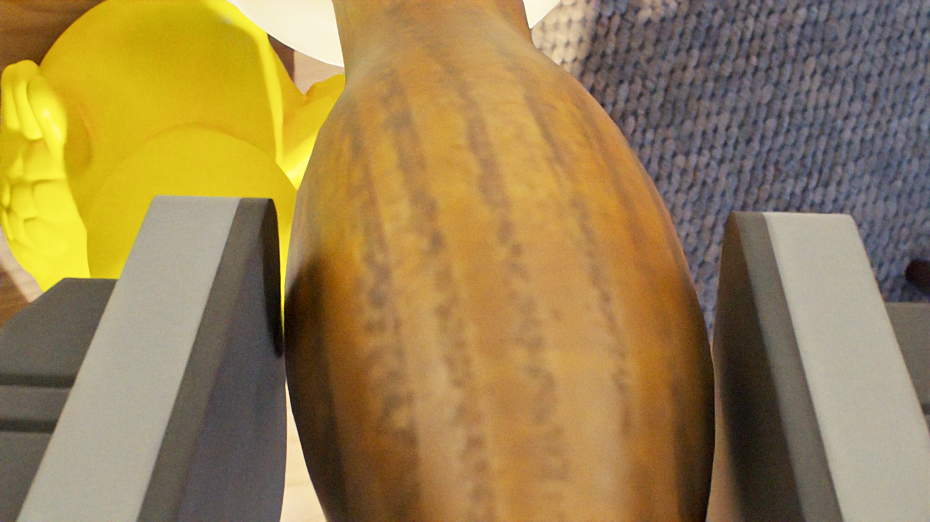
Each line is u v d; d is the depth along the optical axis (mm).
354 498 88
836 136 1336
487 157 97
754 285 88
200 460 77
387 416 87
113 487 73
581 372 86
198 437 76
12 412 85
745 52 1288
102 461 74
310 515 392
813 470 74
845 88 1328
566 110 105
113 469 74
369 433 88
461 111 102
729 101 1295
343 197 100
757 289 88
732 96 1294
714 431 94
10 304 355
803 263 91
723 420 98
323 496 93
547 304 88
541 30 1226
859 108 1337
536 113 102
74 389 79
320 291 96
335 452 90
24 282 354
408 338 89
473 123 101
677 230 1308
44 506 72
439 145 99
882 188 1364
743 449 90
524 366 86
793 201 1338
